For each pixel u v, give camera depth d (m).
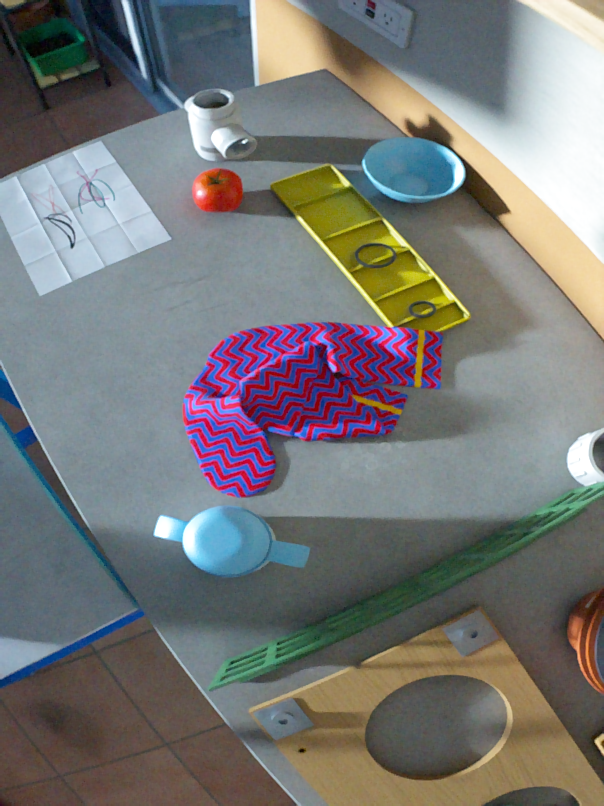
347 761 0.527
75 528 0.763
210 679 0.569
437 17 0.533
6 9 1.356
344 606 0.594
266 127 0.774
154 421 0.649
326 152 0.760
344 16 0.670
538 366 0.671
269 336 0.676
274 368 0.649
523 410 0.655
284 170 0.749
